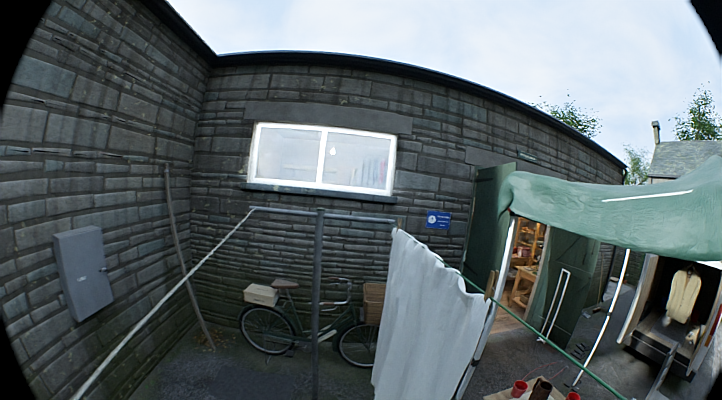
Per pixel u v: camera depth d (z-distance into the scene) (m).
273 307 2.030
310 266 2.427
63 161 0.445
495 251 1.900
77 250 0.557
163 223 1.693
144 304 1.319
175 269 1.898
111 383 0.594
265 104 2.145
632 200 0.372
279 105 2.168
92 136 0.673
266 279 2.378
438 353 0.527
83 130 0.572
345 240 2.445
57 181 0.412
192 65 1.626
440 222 2.543
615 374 1.260
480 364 2.208
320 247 1.337
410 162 2.424
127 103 0.940
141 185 1.329
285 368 1.951
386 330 0.996
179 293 1.935
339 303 1.768
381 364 1.002
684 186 0.283
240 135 2.162
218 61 1.920
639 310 1.300
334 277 2.304
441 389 0.435
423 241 2.558
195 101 1.895
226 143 2.144
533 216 0.784
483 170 2.346
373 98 2.300
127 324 1.033
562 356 2.039
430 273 0.639
